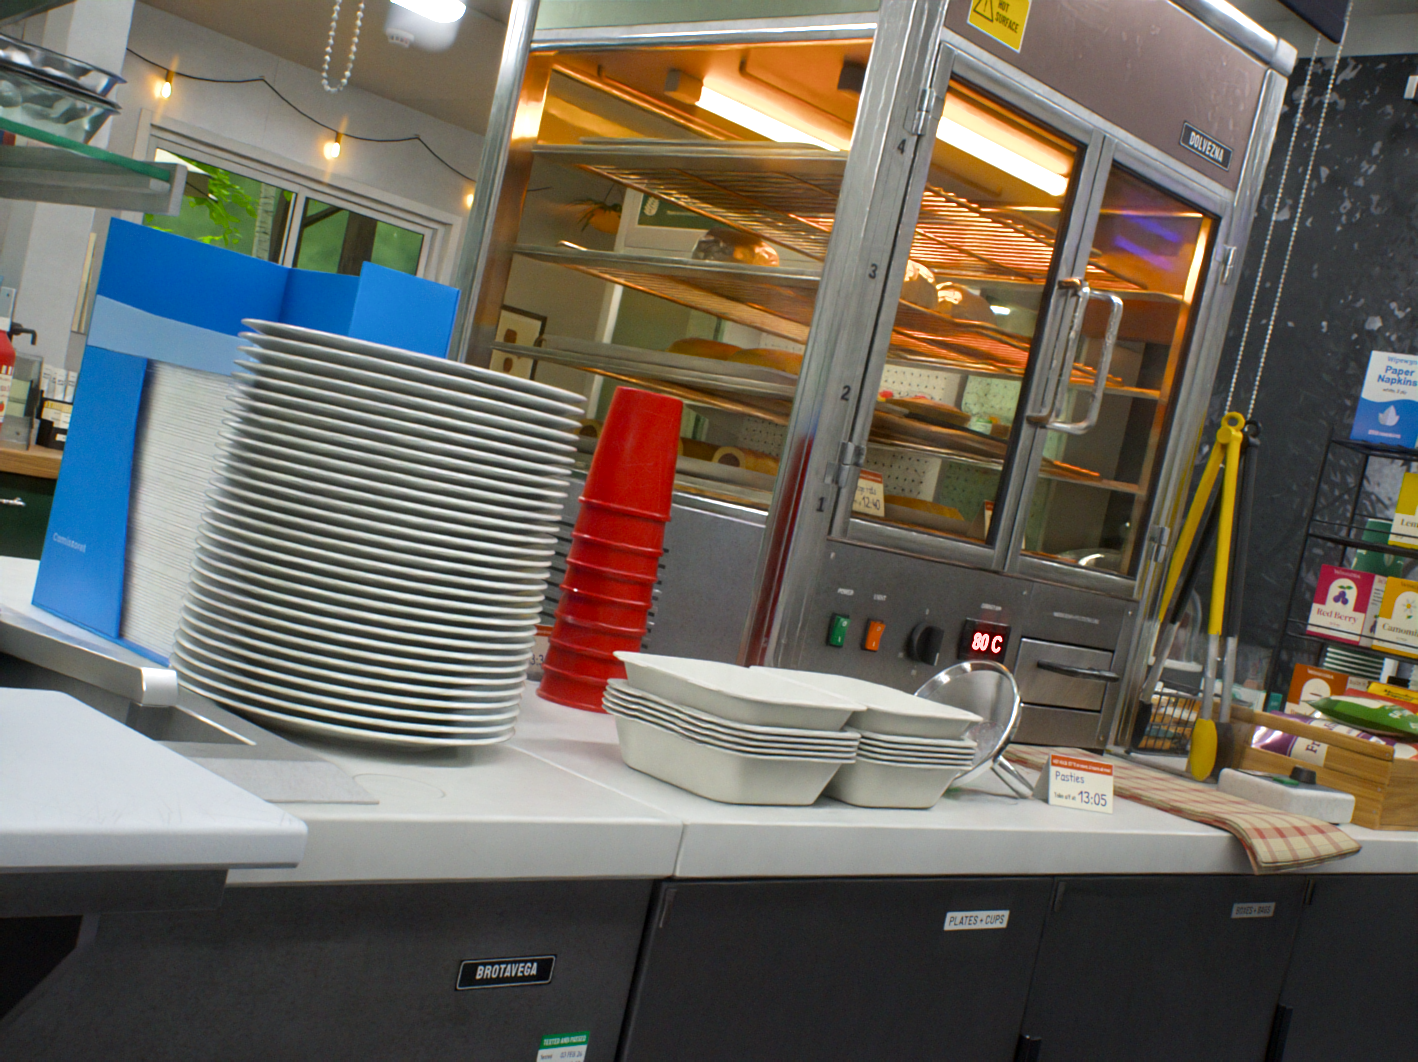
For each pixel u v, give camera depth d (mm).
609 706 1251
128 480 1328
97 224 6836
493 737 1138
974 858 1340
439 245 8001
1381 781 1922
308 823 905
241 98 7156
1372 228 3889
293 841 722
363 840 931
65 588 1373
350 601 1053
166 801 713
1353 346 3882
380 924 968
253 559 1110
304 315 1487
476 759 1154
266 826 713
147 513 1321
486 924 1023
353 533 1050
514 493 1107
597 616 1483
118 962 861
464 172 7967
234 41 7094
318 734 1087
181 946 884
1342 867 1808
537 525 1200
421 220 7911
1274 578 3938
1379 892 1908
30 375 3492
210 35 7020
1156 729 2227
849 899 1255
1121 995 1557
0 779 694
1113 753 2115
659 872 1096
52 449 3486
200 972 894
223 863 701
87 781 719
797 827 1184
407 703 1076
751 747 1171
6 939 749
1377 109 3920
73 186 1238
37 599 1404
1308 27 4060
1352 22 3986
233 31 6952
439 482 1061
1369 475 3818
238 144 7174
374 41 6522
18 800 669
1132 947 1555
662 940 1124
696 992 1157
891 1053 1326
